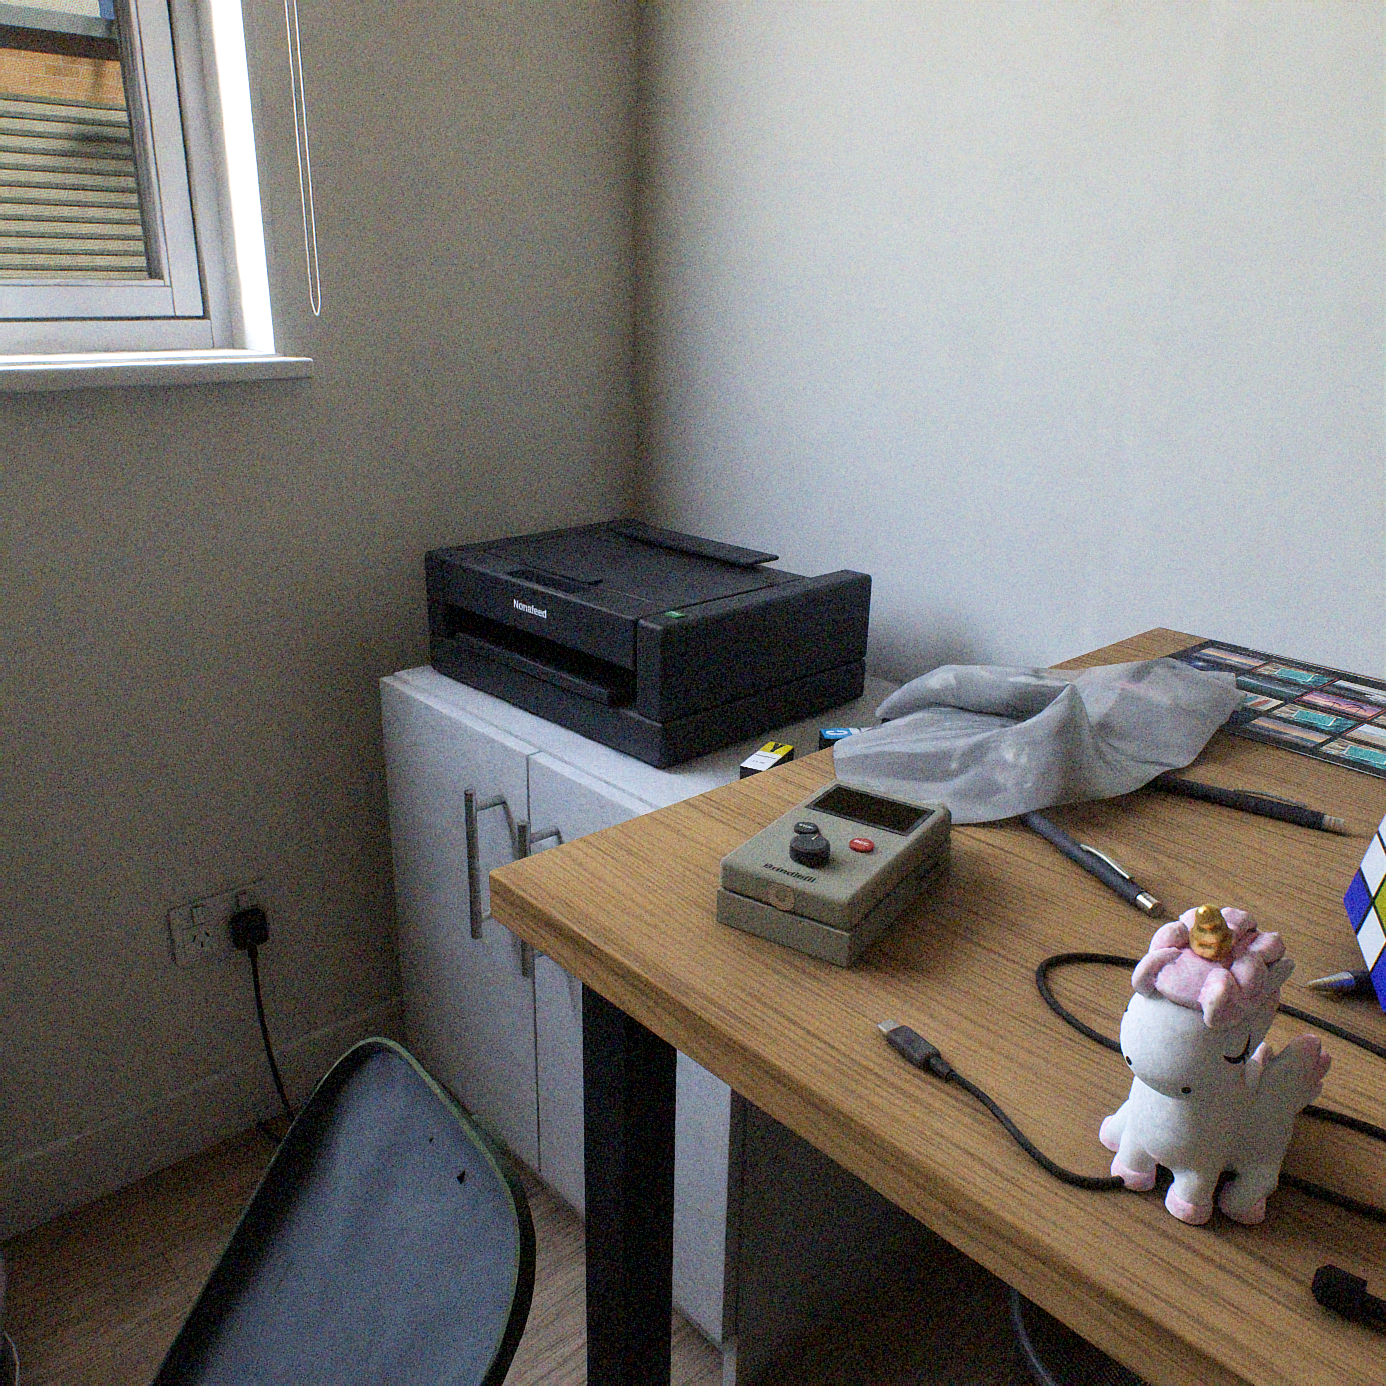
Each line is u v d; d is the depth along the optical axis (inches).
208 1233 53.17
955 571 51.18
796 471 56.78
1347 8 35.93
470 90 53.29
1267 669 39.05
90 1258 51.71
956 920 23.61
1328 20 36.37
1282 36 37.40
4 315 47.57
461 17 52.11
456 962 54.07
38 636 47.24
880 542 53.90
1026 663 49.52
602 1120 27.00
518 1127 53.04
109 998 53.32
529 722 48.56
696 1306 45.11
